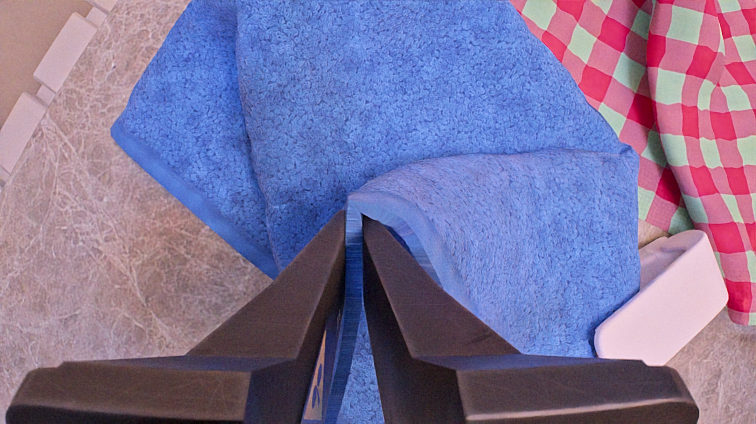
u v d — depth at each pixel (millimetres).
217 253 233
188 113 225
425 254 126
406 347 76
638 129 237
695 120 221
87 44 233
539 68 212
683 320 196
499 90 216
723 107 230
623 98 237
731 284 214
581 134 224
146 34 233
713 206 212
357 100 212
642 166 236
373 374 217
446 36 204
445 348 75
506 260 168
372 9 191
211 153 226
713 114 230
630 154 220
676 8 201
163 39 233
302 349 76
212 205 225
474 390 50
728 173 226
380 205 117
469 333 79
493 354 74
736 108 229
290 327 79
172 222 233
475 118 222
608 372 52
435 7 195
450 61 211
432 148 222
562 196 197
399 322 81
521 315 177
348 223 116
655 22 211
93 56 232
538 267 186
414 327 80
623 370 52
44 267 231
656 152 237
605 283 194
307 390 82
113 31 233
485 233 157
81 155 232
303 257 101
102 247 232
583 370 52
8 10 324
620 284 195
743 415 239
